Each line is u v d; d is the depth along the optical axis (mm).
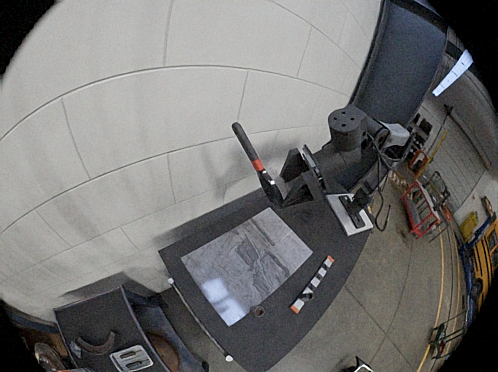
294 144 733
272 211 602
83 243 339
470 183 2396
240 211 581
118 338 292
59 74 92
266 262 464
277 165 773
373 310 1129
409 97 479
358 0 200
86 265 392
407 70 400
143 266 655
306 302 391
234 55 284
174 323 933
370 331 947
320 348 890
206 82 302
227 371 720
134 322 375
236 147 515
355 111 222
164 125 317
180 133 358
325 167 301
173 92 276
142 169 354
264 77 374
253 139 537
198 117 357
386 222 2109
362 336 922
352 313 1130
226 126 429
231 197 717
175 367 496
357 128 215
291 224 581
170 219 557
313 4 220
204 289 378
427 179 5477
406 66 390
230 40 249
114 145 266
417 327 761
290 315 361
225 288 391
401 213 2465
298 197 342
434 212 1588
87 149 225
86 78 141
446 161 3979
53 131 144
